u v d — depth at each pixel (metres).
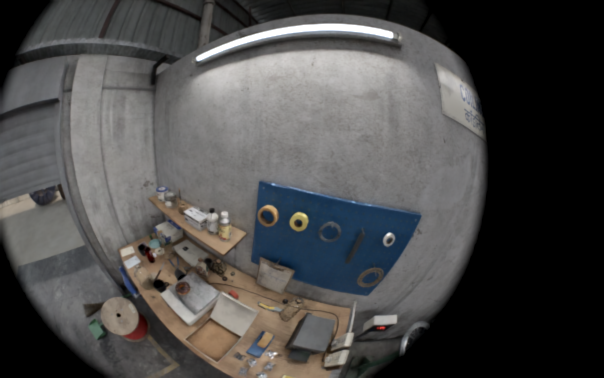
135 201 1.332
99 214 0.892
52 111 0.417
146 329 0.637
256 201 0.802
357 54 0.357
